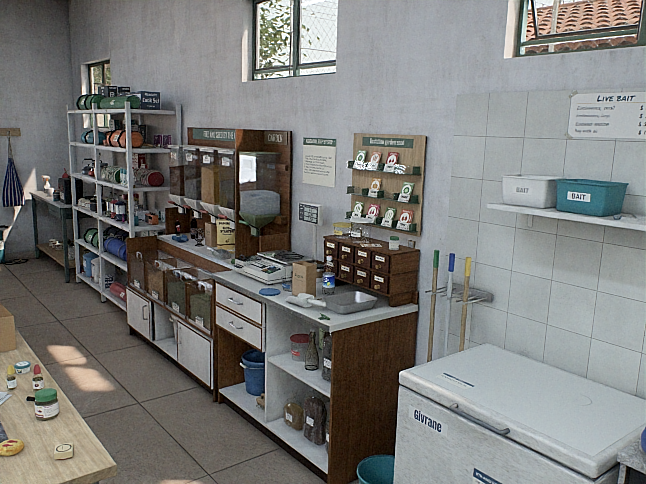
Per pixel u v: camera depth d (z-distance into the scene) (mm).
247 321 3420
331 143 3610
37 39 7448
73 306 5834
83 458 1688
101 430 3499
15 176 7450
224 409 3800
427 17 2922
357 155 3377
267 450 3332
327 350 3009
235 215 4134
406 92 3083
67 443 1717
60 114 7765
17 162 7546
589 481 1767
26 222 7734
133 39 5970
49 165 7789
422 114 3010
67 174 7774
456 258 2909
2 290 6313
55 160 7824
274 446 3376
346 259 3250
